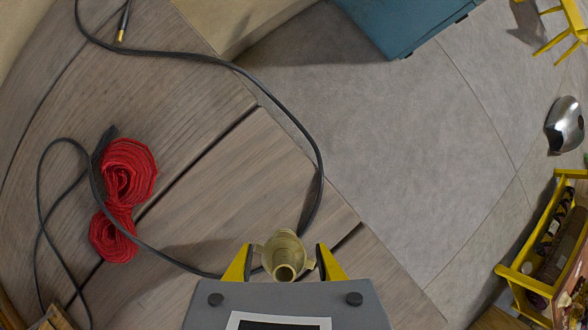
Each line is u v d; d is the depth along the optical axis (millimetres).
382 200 1073
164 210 223
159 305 224
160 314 224
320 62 1021
